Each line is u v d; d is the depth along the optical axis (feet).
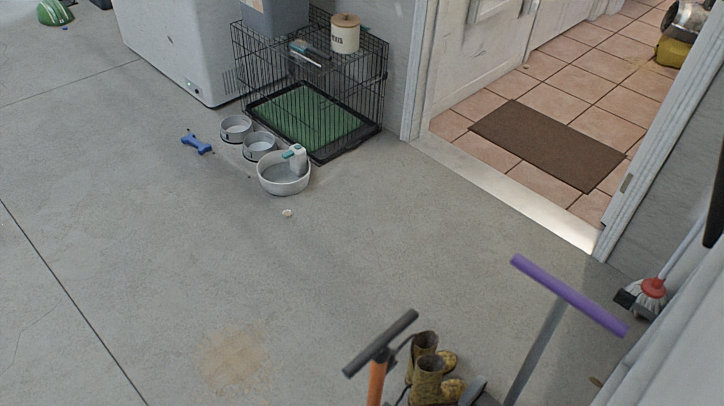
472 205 7.425
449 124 8.830
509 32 9.389
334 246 6.762
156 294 6.111
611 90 9.861
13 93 8.941
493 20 8.737
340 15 7.105
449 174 7.893
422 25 7.016
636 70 10.456
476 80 9.403
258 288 6.235
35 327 5.733
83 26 10.785
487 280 6.468
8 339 5.615
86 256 6.472
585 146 8.520
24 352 5.515
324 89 9.402
